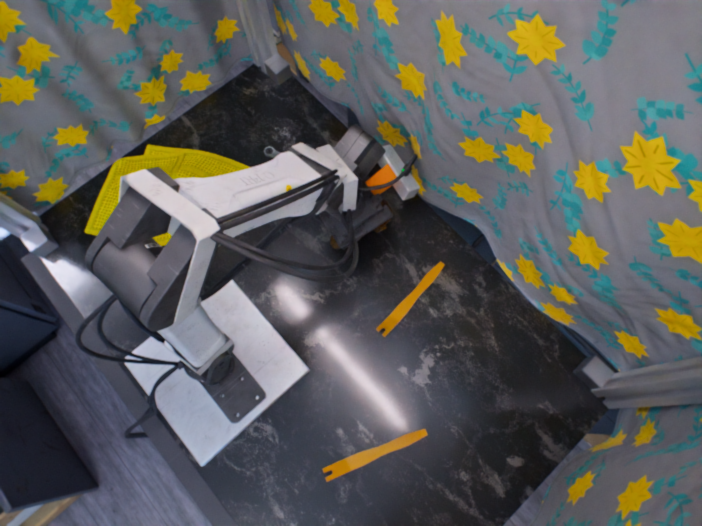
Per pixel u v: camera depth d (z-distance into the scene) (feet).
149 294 1.403
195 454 2.514
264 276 2.861
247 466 2.540
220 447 2.523
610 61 1.461
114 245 1.450
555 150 1.907
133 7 2.524
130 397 2.665
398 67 2.322
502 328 2.750
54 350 5.415
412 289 2.827
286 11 2.907
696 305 1.851
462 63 1.890
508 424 2.590
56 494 4.303
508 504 2.470
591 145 1.704
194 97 6.438
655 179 1.544
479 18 1.668
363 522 2.452
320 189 1.896
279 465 2.540
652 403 2.197
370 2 2.146
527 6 1.508
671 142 1.418
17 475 4.053
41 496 4.115
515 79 1.784
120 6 2.458
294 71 6.128
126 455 5.066
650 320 2.144
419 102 2.434
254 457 2.553
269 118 3.199
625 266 1.942
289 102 3.236
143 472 5.013
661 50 1.293
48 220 2.989
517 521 4.835
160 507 4.910
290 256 2.898
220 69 3.192
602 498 1.978
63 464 4.726
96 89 2.646
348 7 2.397
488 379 2.664
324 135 3.154
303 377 2.678
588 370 2.557
